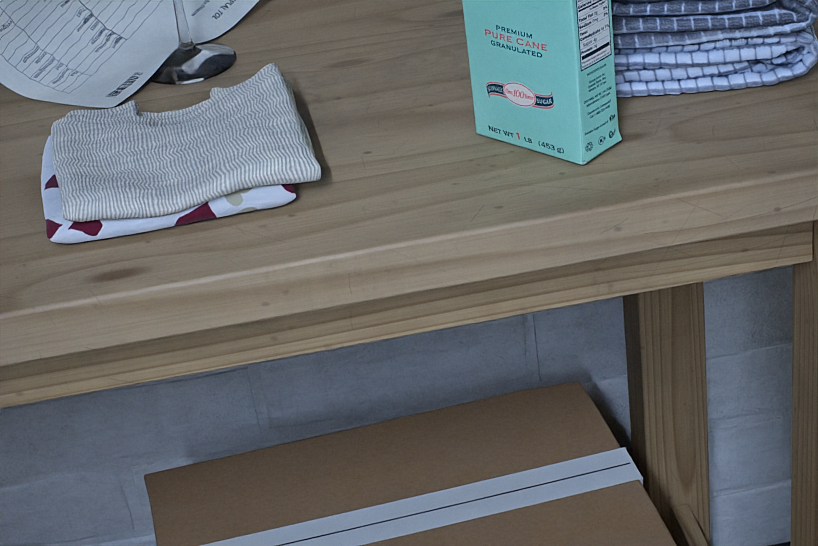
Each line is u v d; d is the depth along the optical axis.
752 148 1.034
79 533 1.850
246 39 1.282
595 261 1.085
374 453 1.531
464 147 1.079
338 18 1.297
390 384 1.815
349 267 0.984
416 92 1.161
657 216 0.999
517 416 1.555
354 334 1.084
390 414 1.839
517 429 1.537
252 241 1.004
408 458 1.518
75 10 1.263
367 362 1.797
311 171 1.020
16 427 1.769
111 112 1.150
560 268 1.083
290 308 0.991
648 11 1.084
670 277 1.099
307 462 1.531
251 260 0.985
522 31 1.015
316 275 0.983
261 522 1.462
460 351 1.808
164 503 1.501
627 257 1.087
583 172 1.031
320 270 0.982
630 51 1.105
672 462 1.815
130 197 1.007
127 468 1.821
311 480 1.506
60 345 0.980
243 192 1.024
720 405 1.899
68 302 0.968
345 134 1.116
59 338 0.977
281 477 1.515
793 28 1.080
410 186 1.042
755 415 1.919
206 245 1.007
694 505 1.851
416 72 1.190
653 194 0.997
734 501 1.973
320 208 1.030
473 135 1.093
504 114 1.060
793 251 1.105
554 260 1.003
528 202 1.007
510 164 1.052
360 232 0.998
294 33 1.281
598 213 0.992
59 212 1.027
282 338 1.077
